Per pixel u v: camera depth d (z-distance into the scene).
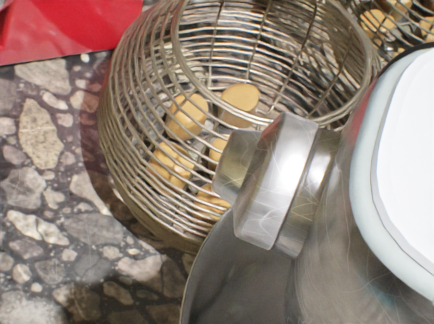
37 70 0.837
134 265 0.749
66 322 0.712
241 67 0.853
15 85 0.824
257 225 0.395
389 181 0.350
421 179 0.354
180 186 0.775
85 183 0.782
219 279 0.557
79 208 0.768
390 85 0.385
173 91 0.852
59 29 0.813
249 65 0.851
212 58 0.846
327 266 0.366
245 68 0.853
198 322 0.569
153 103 0.841
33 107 0.814
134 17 0.834
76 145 0.801
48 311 0.714
